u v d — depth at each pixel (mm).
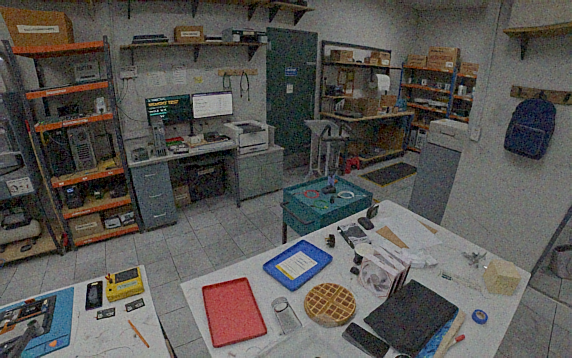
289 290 936
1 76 1707
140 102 2606
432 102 4498
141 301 861
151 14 2328
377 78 4145
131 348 683
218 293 909
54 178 1941
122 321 772
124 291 856
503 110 1695
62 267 1910
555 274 1817
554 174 1463
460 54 4147
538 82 1438
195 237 2478
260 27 3042
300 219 1477
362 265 930
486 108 1811
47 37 1538
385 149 4681
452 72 3990
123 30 2239
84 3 1937
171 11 2426
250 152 2995
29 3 1718
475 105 1885
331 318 778
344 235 1223
